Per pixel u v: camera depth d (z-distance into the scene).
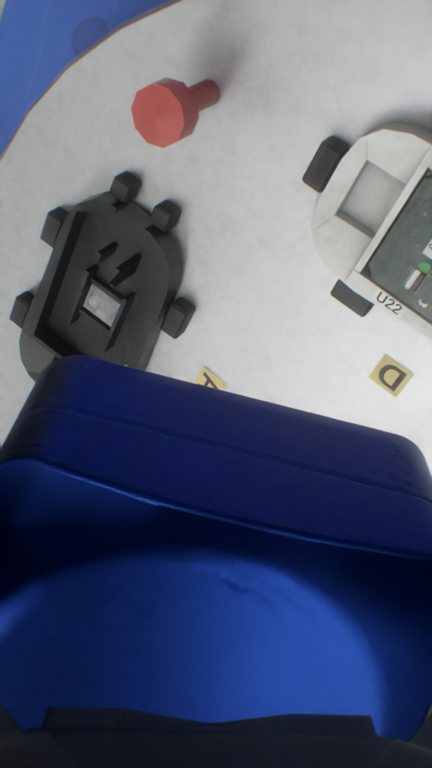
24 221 0.423
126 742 0.081
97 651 0.126
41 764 0.063
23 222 0.423
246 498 0.123
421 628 0.125
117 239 0.397
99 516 0.119
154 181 0.376
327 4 0.307
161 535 0.118
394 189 0.324
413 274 0.324
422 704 0.129
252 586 0.120
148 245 0.377
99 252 0.389
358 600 0.122
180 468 0.126
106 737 0.082
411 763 0.065
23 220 0.423
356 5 0.303
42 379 0.145
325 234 0.336
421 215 0.313
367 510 0.128
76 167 0.393
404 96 0.309
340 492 0.131
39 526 0.120
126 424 0.133
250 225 0.363
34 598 0.123
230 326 0.392
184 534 0.118
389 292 0.334
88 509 0.119
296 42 0.319
